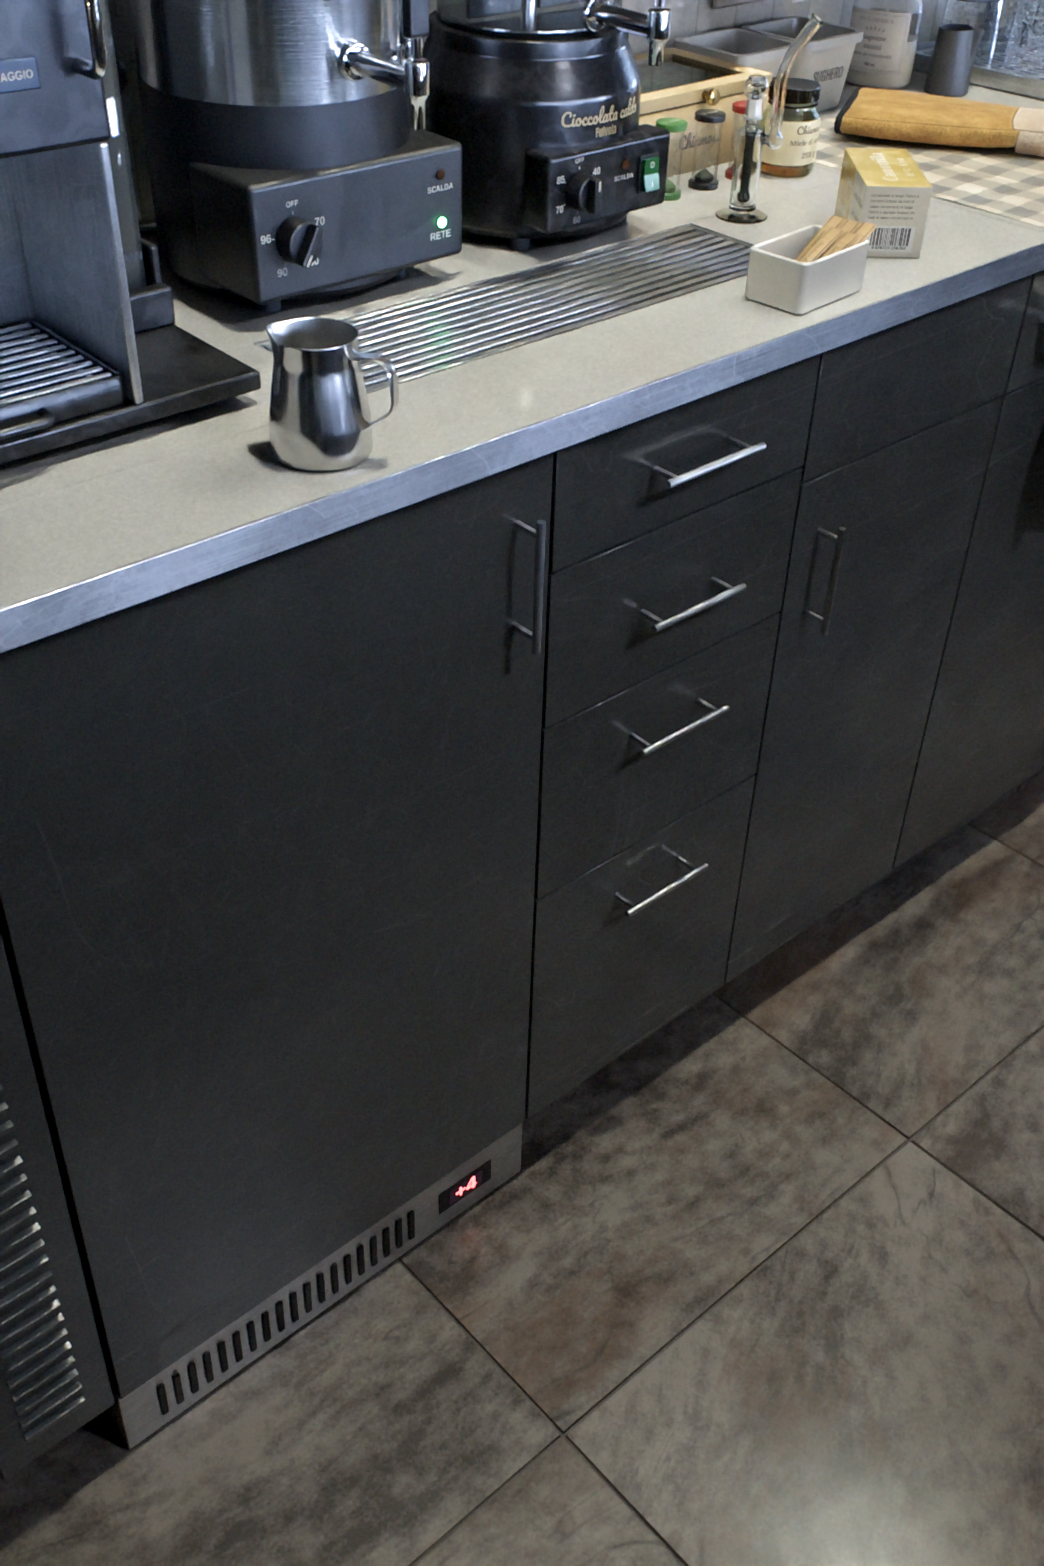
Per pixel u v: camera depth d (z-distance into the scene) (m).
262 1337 1.634
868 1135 1.919
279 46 1.252
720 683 1.620
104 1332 1.435
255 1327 1.615
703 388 1.330
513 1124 1.776
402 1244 1.737
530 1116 1.794
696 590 1.506
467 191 1.516
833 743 1.863
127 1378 1.492
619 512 1.366
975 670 2.039
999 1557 1.507
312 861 1.309
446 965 1.524
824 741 1.844
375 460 1.149
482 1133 1.736
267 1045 1.390
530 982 1.659
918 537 1.759
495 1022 1.640
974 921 2.245
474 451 1.177
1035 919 2.252
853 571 1.696
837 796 1.941
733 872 1.848
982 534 1.864
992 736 2.186
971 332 1.623
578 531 1.339
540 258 1.524
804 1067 2.006
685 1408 1.619
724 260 1.543
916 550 1.771
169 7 1.252
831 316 1.416
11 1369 1.355
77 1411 1.462
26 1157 1.246
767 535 1.545
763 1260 1.768
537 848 1.540
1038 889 2.307
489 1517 1.522
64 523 1.055
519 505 1.271
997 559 1.924
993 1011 2.099
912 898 2.282
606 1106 1.944
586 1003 1.756
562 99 1.457
